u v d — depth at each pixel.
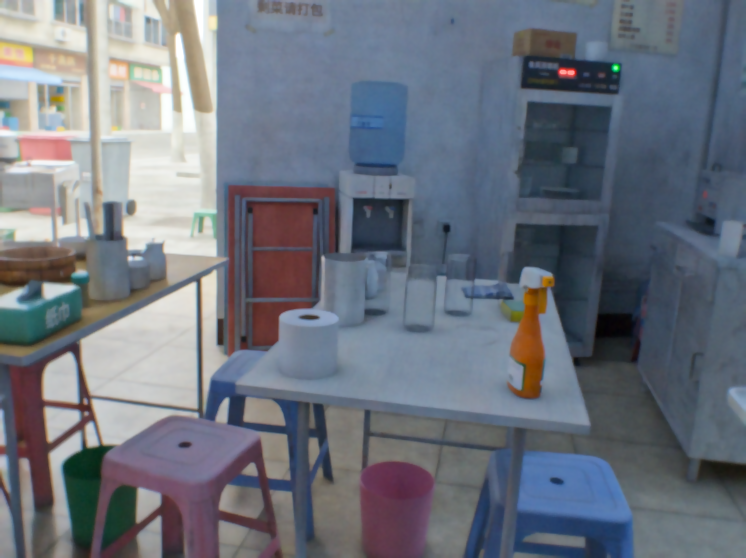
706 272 2.244
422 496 1.776
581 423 1.081
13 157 4.703
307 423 1.239
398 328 1.538
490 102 3.329
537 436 2.651
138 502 2.067
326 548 1.892
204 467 1.422
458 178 3.571
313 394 1.151
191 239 6.444
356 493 2.183
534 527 1.311
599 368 3.450
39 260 1.738
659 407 2.986
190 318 3.962
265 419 2.688
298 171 3.396
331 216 3.343
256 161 3.343
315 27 3.253
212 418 1.905
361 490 1.826
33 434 1.991
